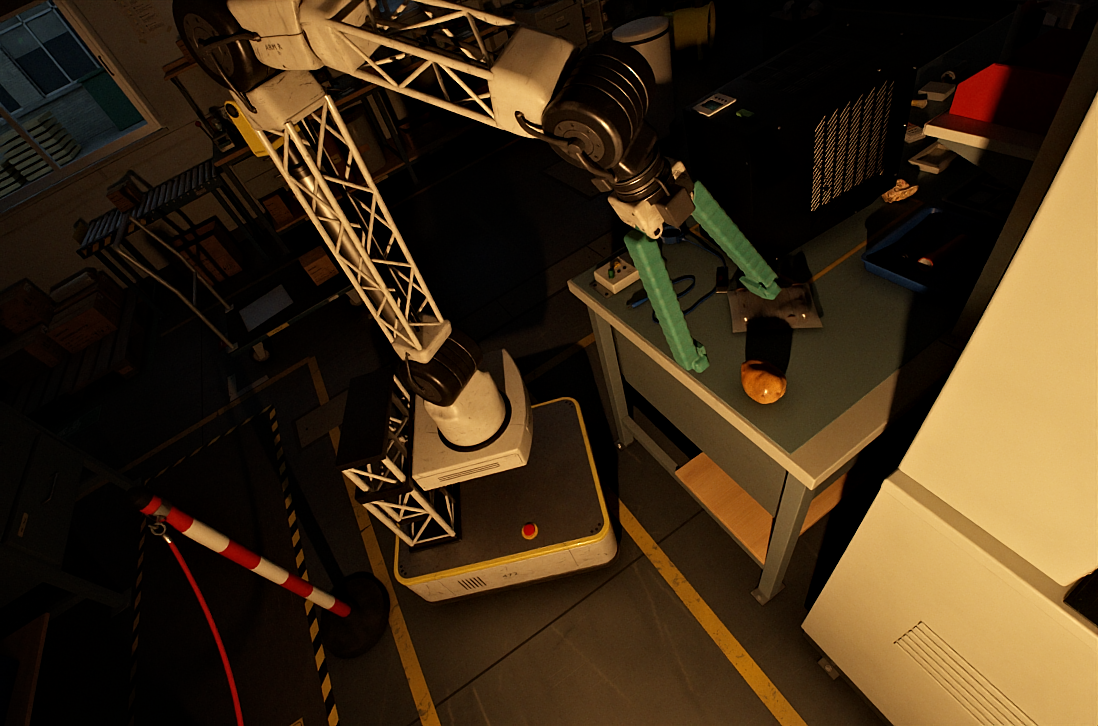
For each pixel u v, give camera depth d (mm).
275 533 1955
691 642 1318
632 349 1346
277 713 1479
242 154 3212
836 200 1158
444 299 2725
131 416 2833
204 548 2003
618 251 1312
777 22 2921
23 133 3148
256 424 2449
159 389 2943
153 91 3329
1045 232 355
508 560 1334
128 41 3120
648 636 1357
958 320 843
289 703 1491
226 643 1686
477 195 3469
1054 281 367
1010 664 608
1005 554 539
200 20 567
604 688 1302
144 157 3490
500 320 2465
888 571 746
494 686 1378
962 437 520
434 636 1519
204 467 2341
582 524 1343
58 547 1770
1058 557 487
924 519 606
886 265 1018
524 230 2977
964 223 1009
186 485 2291
